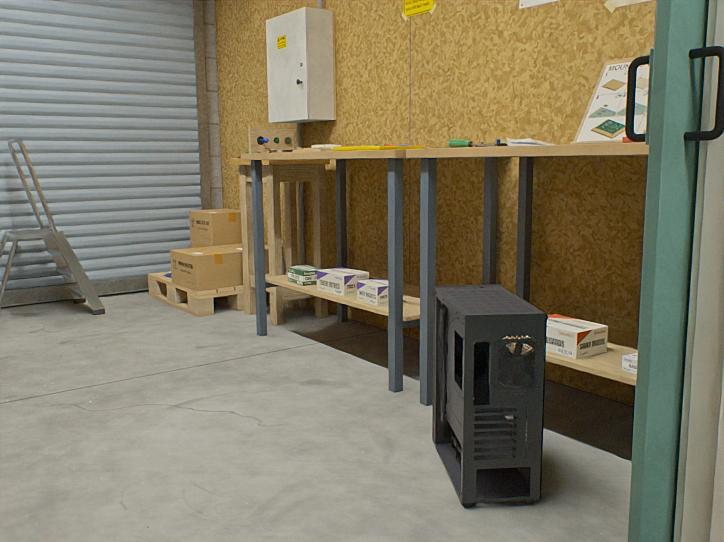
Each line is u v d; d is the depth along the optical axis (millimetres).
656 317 883
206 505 1766
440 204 3136
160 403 2516
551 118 2597
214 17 4796
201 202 4830
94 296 3978
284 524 1670
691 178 892
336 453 2072
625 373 1877
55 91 4223
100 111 4380
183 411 2433
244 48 4497
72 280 4275
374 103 3454
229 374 2850
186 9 4623
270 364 2985
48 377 2833
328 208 3884
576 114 2507
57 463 2022
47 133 4215
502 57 2759
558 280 2645
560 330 2048
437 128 3103
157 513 1728
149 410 2446
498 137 2818
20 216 4194
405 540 1595
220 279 3990
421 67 3149
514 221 2793
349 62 3589
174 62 4630
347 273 3019
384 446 2120
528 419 1709
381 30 3354
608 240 2452
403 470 1955
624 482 1870
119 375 2851
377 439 2173
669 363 915
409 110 3246
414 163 3253
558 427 2256
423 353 2447
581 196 2524
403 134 3298
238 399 2550
